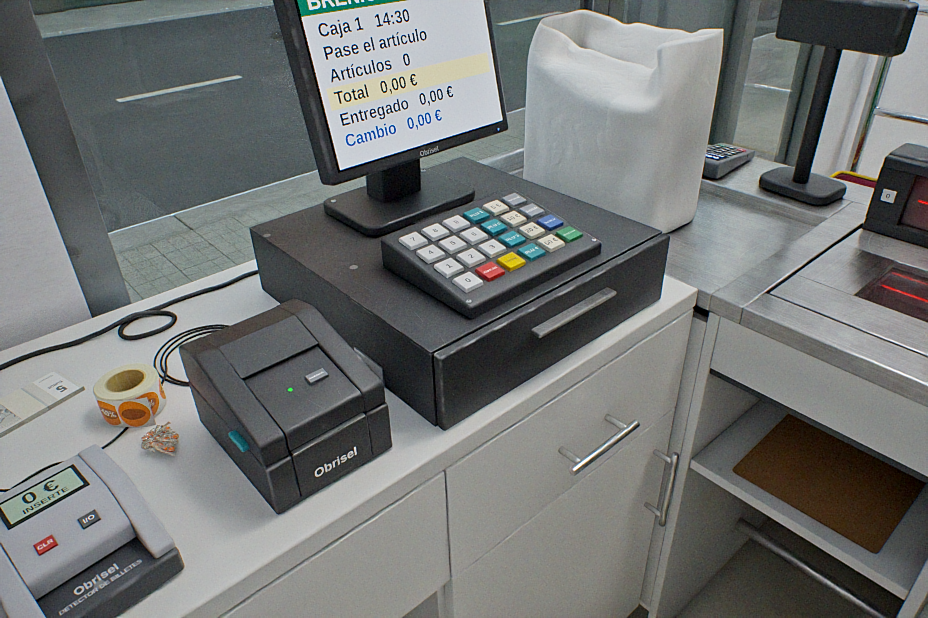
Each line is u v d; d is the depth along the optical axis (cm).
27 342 93.3
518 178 110.7
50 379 85.1
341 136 83.9
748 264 110.5
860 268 104.2
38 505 59.2
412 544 76.8
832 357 88.5
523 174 134.1
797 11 116.2
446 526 80.1
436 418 76.2
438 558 81.7
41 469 72.4
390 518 72.1
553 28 123.6
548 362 84.4
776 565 159.4
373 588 75.1
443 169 115.0
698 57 104.8
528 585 101.6
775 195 127.8
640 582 136.1
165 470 72.2
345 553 69.4
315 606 69.5
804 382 93.2
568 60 118.4
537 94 121.8
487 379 77.2
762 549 163.2
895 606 149.8
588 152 116.7
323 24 79.9
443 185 104.9
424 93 90.5
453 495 78.5
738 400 119.7
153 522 60.3
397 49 86.8
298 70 80.2
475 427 76.6
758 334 95.8
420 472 72.5
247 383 67.4
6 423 78.3
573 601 116.2
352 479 70.5
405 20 86.8
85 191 93.8
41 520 57.9
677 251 114.9
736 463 114.0
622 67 114.0
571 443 92.8
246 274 106.5
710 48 106.2
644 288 93.3
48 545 56.7
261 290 103.4
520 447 84.2
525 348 79.9
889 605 150.0
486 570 91.0
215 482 70.6
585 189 121.3
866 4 107.2
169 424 78.4
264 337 71.4
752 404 125.9
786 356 93.8
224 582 60.5
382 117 87.1
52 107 87.3
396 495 71.3
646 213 114.5
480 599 93.1
